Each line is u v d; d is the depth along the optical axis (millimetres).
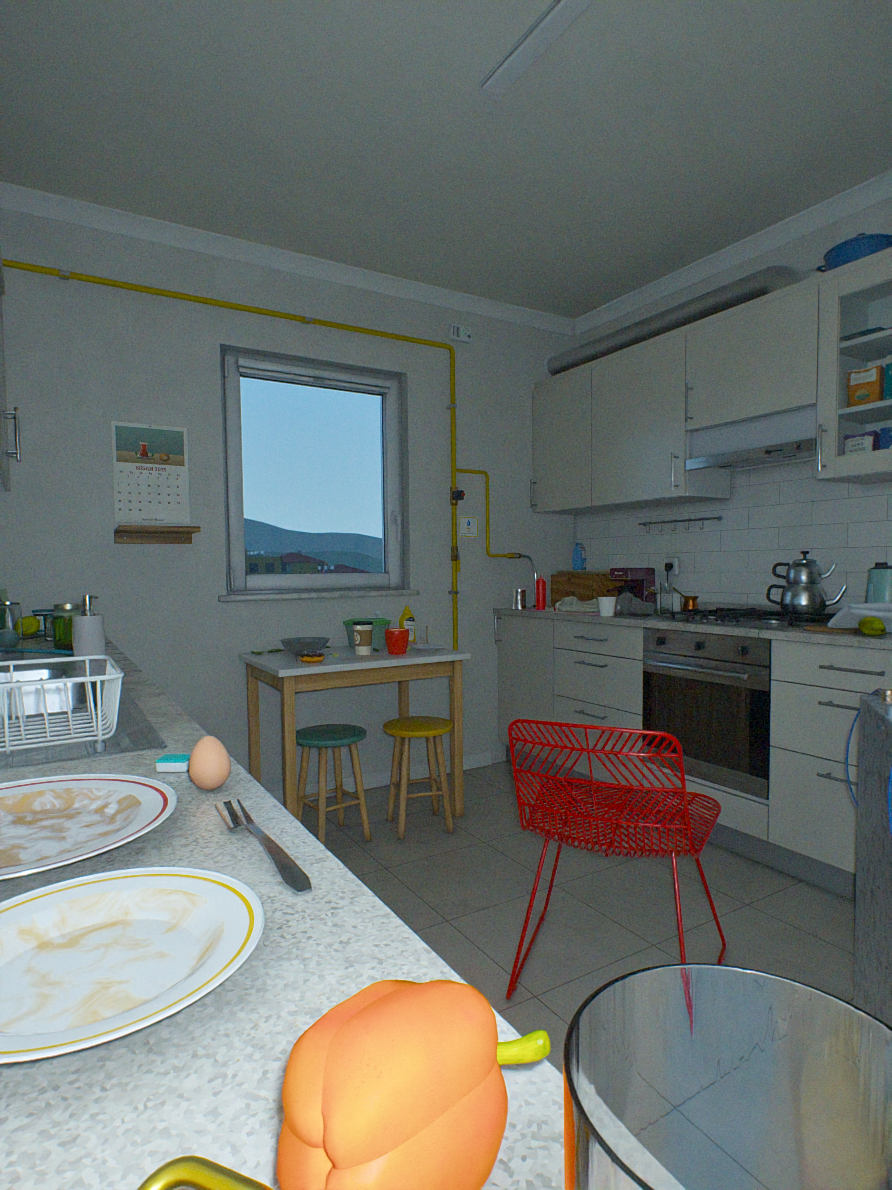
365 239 3001
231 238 2968
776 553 3014
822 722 2272
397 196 2656
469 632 3779
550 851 2685
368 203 2705
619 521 3819
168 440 2920
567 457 3694
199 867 533
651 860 2593
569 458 3680
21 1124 287
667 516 3527
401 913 2215
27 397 2650
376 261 3217
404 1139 217
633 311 3683
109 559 2823
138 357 2850
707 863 2562
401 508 3598
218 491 3041
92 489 2780
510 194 2650
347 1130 212
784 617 2655
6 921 417
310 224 2865
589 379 3526
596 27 1833
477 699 3825
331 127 2237
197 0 1733
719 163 2460
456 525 3640
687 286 3374
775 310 2635
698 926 2116
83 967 391
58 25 1808
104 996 365
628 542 3766
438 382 3610
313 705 3317
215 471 3031
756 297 2857
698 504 3359
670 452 3095
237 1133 281
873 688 2128
